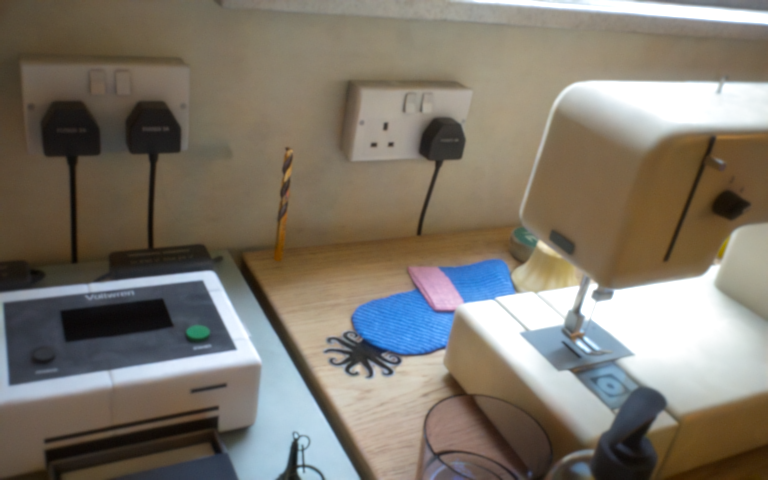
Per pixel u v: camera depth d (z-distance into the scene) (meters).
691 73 1.037
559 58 0.917
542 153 0.516
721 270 0.705
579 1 0.910
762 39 1.017
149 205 0.726
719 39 1.028
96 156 0.719
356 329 0.684
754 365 0.596
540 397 0.525
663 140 0.432
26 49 0.645
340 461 0.534
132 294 0.567
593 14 0.862
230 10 0.707
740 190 0.480
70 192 0.681
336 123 0.821
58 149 0.639
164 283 0.589
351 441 0.563
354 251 0.828
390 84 0.807
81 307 0.543
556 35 0.897
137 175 0.748
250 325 0.670
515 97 0.917
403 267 0.811
